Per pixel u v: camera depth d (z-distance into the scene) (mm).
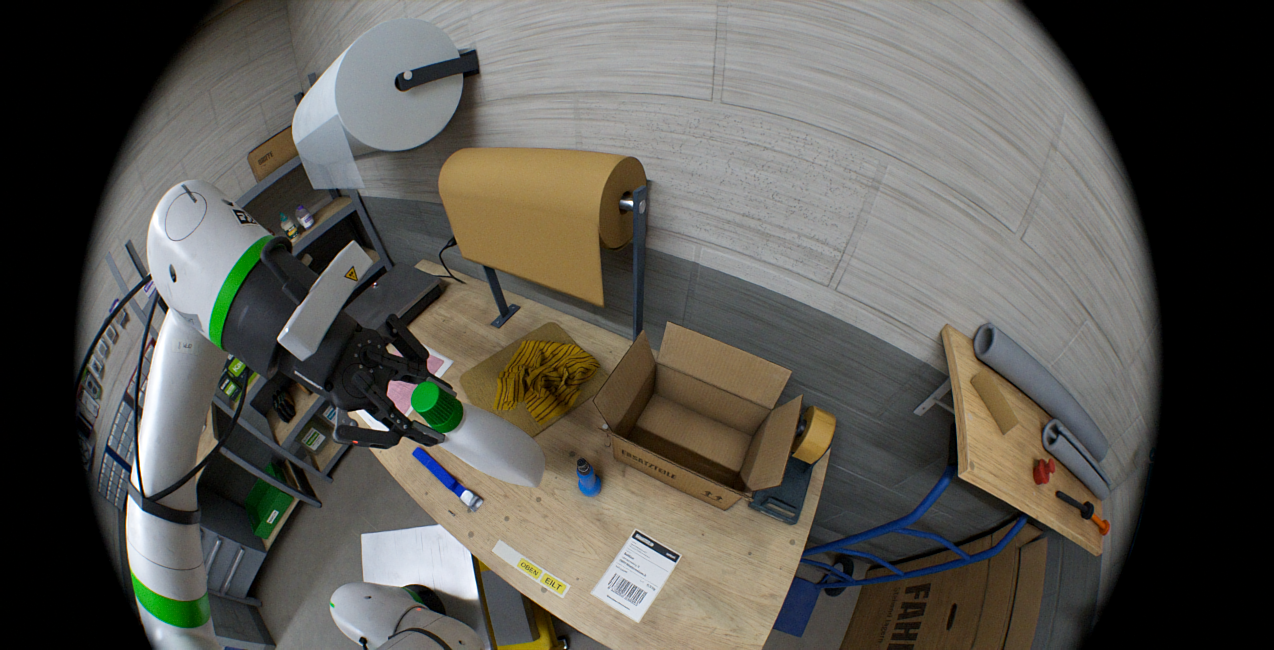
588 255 486
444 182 530
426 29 310
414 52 328
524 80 449
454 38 400
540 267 569
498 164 468
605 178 397
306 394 1293
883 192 315
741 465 650
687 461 663
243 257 117
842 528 1020
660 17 281
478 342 893
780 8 203
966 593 450
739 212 474
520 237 535
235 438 1000
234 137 489
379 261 1377
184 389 113
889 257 372
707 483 529
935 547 753
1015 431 230
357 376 216
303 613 910
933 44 117
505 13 335
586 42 353
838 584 954
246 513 1009
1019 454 208
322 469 1389
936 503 625
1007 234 207
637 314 629
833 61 226
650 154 474
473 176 492
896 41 151
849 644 864
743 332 656
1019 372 247
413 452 667
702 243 559
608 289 783
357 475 1505
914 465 602
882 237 360
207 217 83
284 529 1208
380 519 1360
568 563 545
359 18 356
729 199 467
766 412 605
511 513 605
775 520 575
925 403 477
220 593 522
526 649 887
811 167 356
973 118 150
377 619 328
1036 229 159
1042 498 155
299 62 534
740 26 249
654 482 643
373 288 985
